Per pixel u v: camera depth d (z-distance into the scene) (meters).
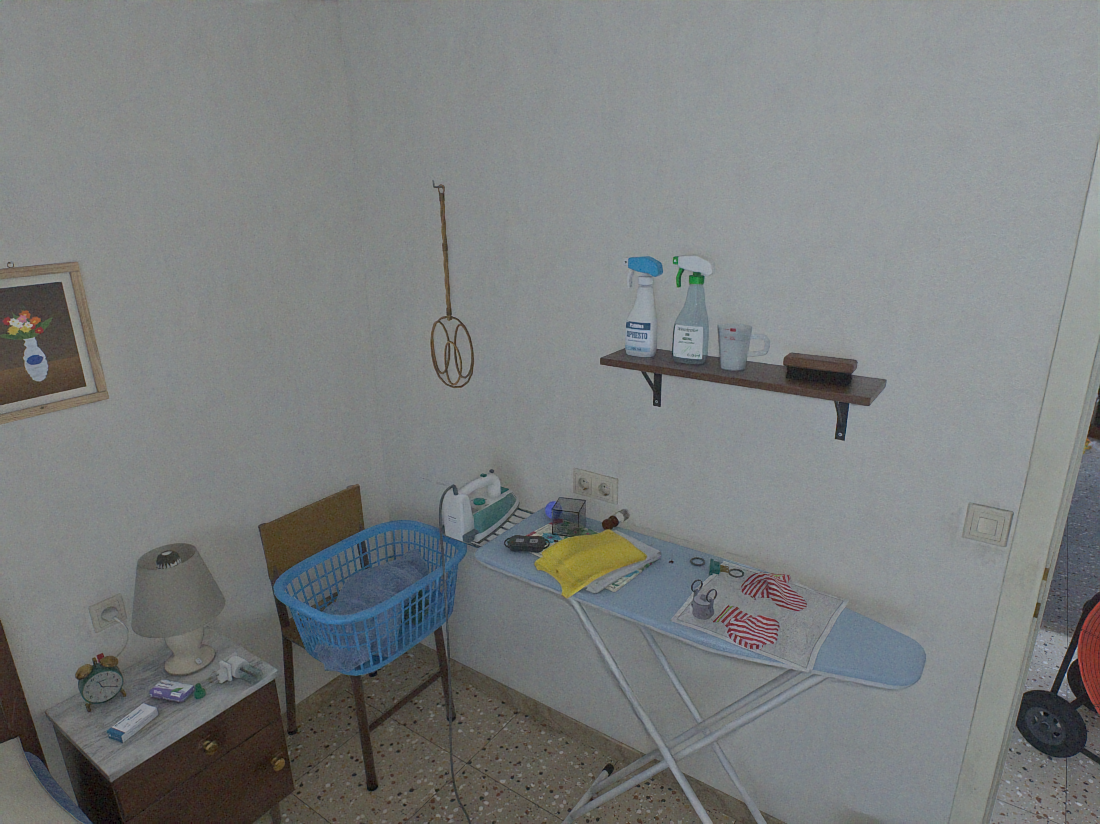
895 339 1.446
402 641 2.136
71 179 1.605
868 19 1.320
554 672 2.334
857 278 1.457
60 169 1.583
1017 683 1.486
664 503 1.893
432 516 2.486
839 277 1.477
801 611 1.533
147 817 1.637
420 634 2.168
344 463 2.418
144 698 1.772
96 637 1.828
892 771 1.712
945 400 1.421
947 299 1.371
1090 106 1.168
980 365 1.368
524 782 2.176
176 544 1.871
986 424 1.390
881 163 1.373
